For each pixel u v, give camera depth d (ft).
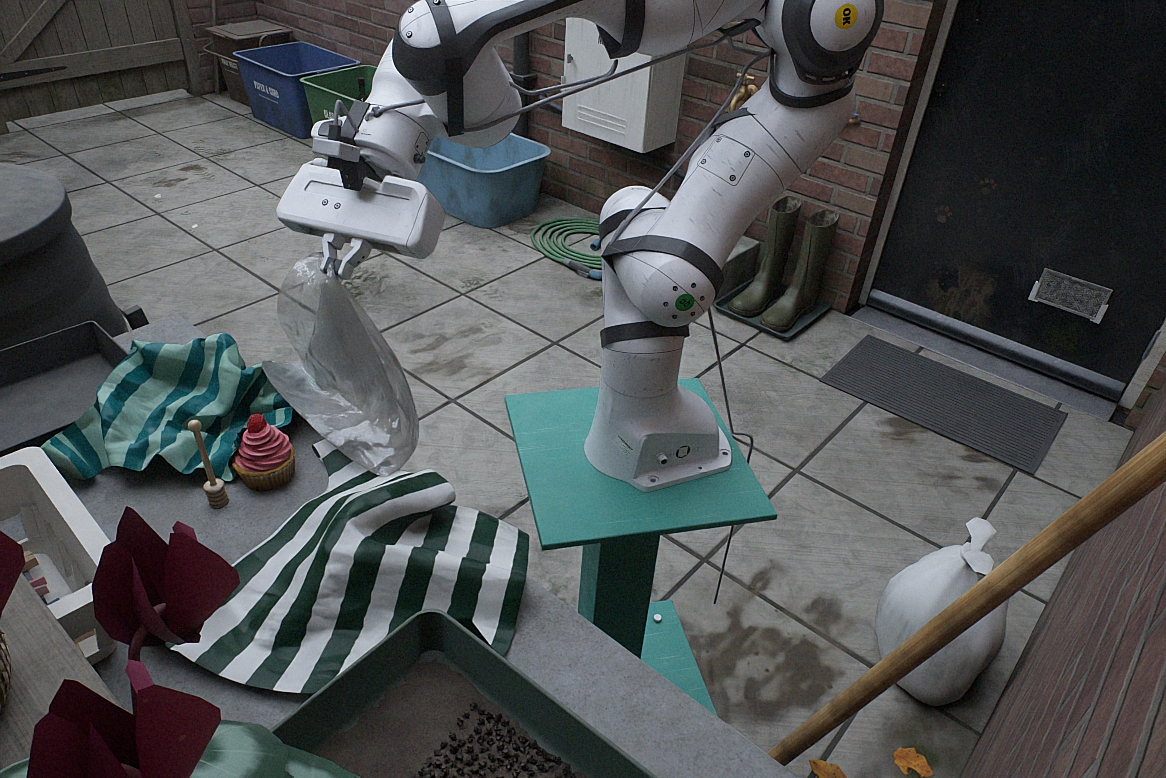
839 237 9.397
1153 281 7.847
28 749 1.007
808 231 9.058
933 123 8.571
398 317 9.203
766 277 9.628
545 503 3.701
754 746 2.176
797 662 5.727
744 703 5.445
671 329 3.511
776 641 5.863
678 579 6.292
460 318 9.262
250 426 2.785
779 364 8.823
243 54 13.934
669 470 3.880
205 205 11.354
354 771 1.937
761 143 3.036
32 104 13.357
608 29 2.807
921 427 8.023
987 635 5.120
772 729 5.301
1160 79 7.155
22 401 3.186
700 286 3.048
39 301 4.963
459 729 2.041
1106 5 7.186
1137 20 7.087
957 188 8.689
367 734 2.020
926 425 8.028
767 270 9.606
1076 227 8.091
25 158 12.394
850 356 8.997
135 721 0.362
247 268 9.962
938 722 5.402
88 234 10.476
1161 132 7.310
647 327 3.474
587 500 3.730
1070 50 7.502
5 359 3.212
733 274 9.939
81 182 11.781
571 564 6.362
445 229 11.136
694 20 2.815
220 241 10.493
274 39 14.517
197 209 11.236
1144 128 7.381
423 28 2.631
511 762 1.966
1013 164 8.227
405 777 1.934
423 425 7.662
